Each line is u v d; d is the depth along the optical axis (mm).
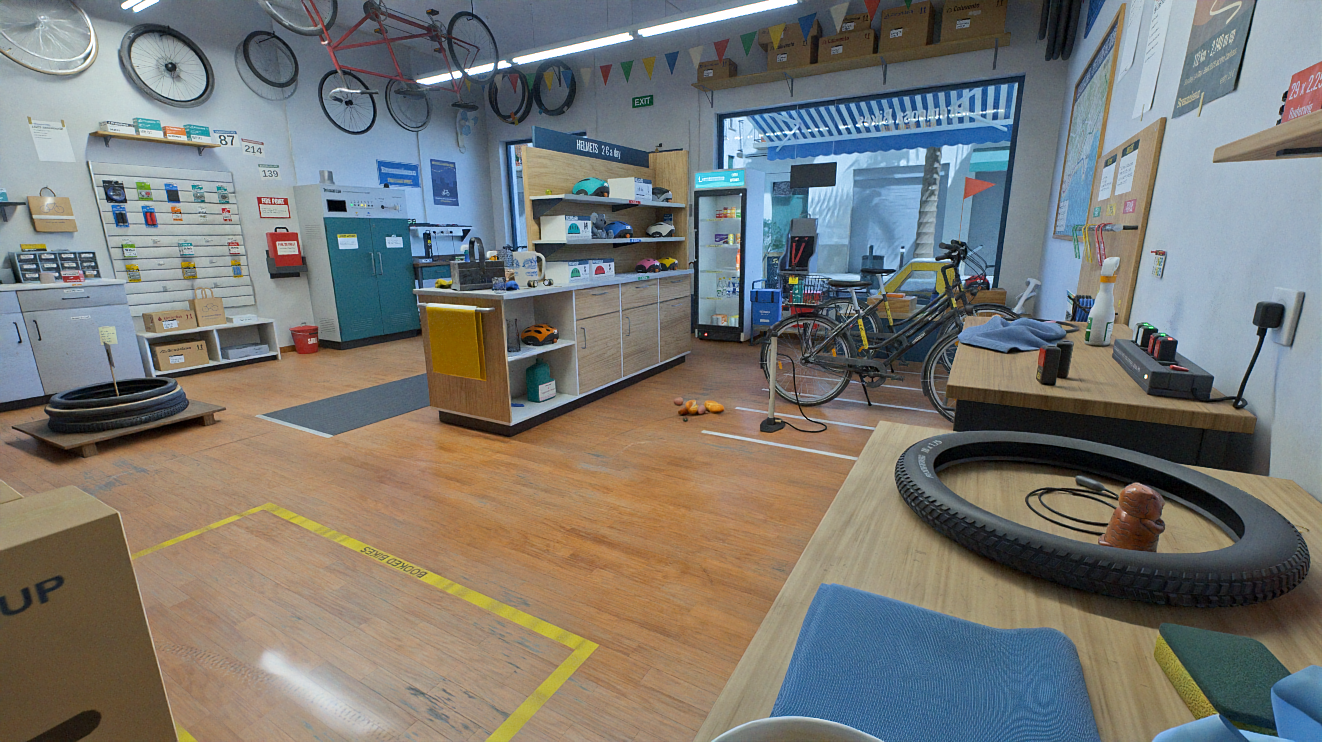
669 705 1459
